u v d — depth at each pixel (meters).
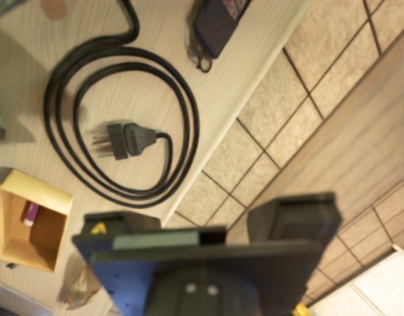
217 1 0.203
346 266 1.612
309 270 0.093
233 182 0.994
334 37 0.697
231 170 0.953
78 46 0.216
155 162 0.305
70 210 0.310
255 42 0.235
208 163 0.915
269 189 1.045
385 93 0.832
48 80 0.230
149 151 0.294
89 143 0.276
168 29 0.218
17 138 0.261
